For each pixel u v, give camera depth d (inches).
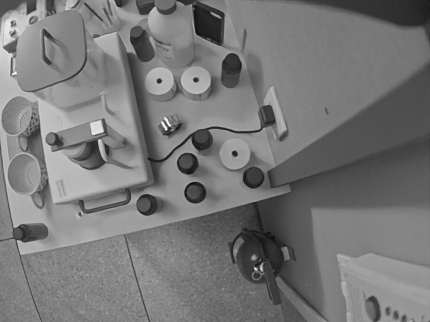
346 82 12.83
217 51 32.75
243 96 32.13
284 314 62.94
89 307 63.12
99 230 30.52
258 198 30.88
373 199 15.87
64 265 64.28
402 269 12.06
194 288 63.79
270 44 22.09
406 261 13.09
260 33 23.75
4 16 1.99
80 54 21.54
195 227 65.38
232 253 52.54
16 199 30.88
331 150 14.09
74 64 21.44
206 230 65.30
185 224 65.46
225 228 65.34
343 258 21.10
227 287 63.80
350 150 12.12
